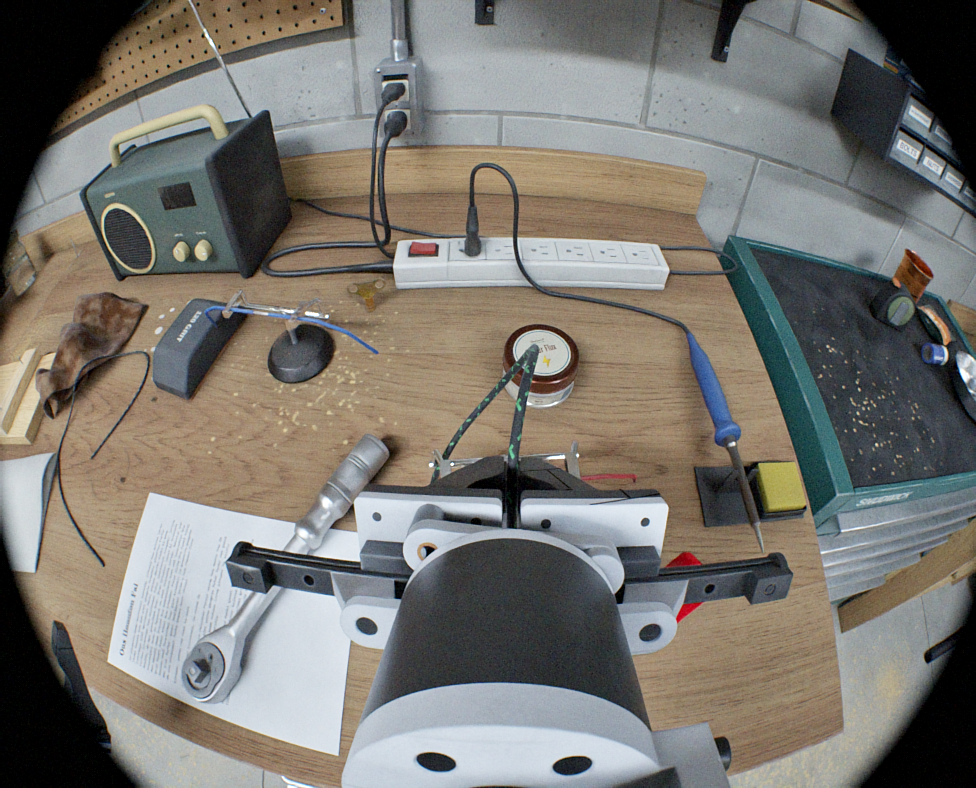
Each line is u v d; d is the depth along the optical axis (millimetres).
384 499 126
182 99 479
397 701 58
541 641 67
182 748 794
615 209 628
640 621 102
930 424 447
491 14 441
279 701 256
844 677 952
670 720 259
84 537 302
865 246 646
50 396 384
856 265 684
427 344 457
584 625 74
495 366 443
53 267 588
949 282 655
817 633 286
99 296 441
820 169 553
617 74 500
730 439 366
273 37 420
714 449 395
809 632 288
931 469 403
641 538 126
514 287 512
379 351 451
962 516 464
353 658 283
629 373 444
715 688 271
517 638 67
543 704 54
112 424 382
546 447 393
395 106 503
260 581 118
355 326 470
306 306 364
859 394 473
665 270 497
